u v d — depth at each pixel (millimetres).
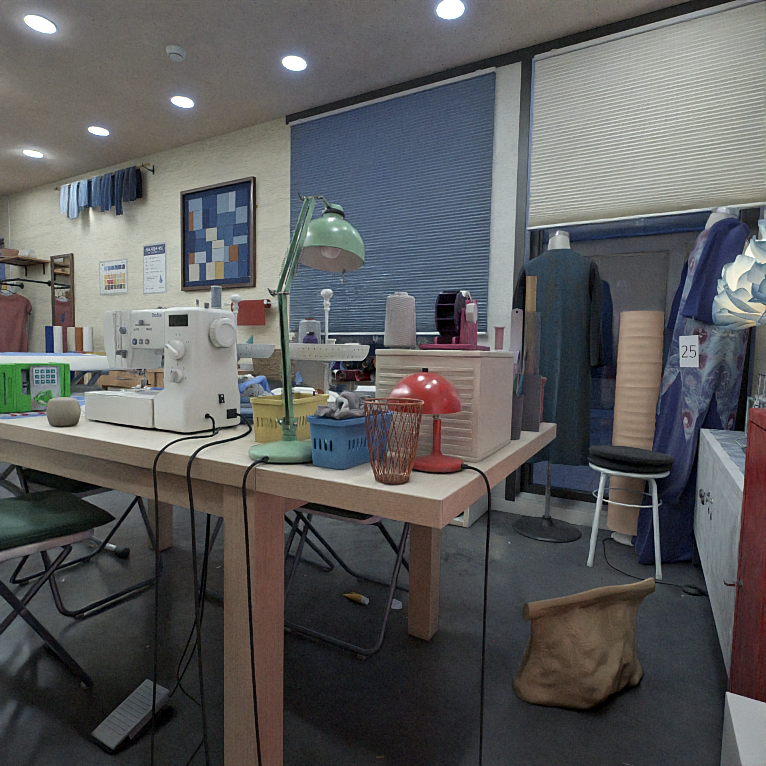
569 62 2595
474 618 1724
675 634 1650
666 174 2405
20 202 5433
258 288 3785
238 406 1235
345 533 2511
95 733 1146
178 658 1467
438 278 3022
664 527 2200
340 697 1315
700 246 2214
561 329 2411
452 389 813
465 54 2791
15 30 2661
